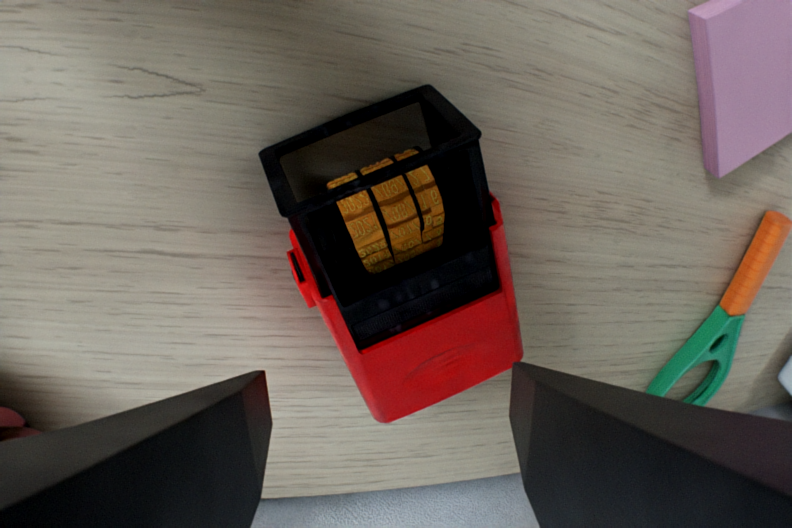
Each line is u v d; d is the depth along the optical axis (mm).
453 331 195
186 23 153
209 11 153
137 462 53
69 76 149
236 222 193
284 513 312
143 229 184
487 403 290
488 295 192
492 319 197
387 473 299
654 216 255
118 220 179
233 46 161
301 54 169
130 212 179
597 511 61
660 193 248
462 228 186
